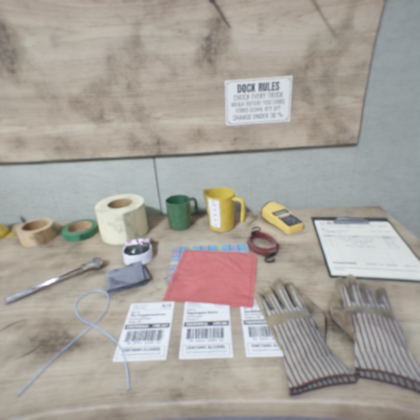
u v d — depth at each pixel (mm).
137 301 741
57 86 972
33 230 993
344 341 609
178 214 1004
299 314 639
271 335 628
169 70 948
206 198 985
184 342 625
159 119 1009
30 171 1108
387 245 881
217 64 940
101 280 822
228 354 595
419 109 1008
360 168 1089
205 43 917
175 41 916
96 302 748
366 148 1060
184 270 829
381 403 512
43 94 983
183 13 888
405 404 513
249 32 905
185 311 700
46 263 909
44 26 909
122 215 940
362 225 986
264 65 940
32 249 984
